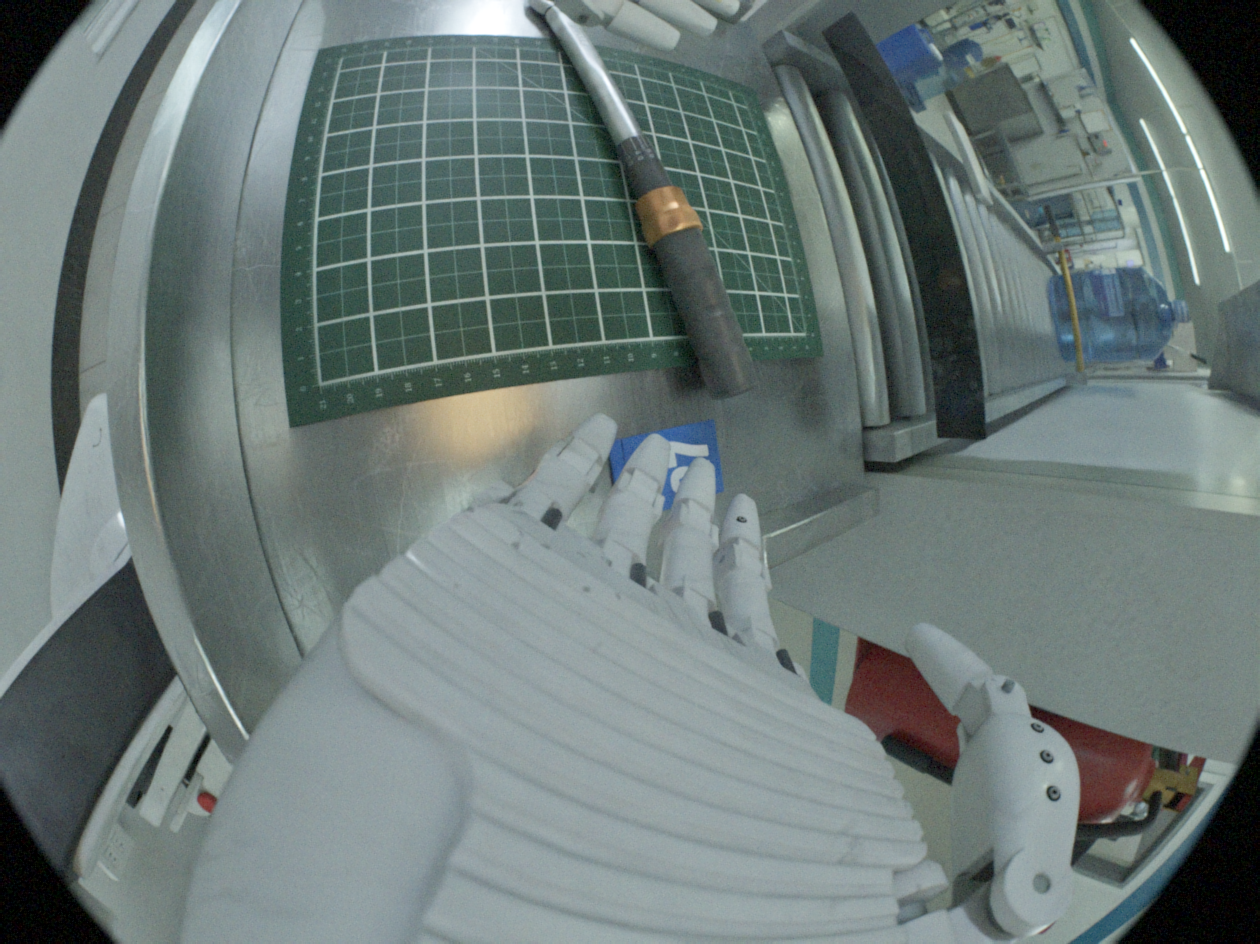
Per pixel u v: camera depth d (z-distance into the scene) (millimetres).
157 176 52
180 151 57
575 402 189
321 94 118
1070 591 144
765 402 234
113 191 301
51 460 256
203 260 92
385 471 157
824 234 254
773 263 229
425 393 159
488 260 165
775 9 212
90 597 129
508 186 164
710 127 207
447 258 158
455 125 150
